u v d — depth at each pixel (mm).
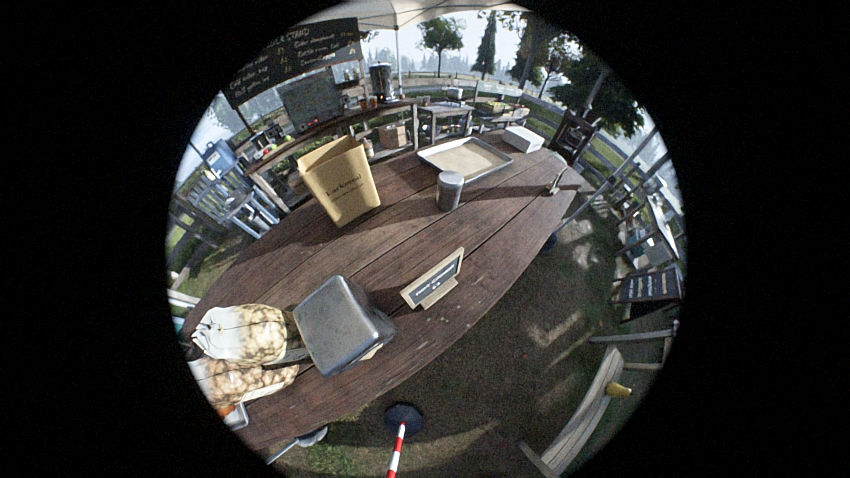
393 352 276
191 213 834
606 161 1997
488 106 2230
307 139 1061
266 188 1065
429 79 2051
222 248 1393
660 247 664
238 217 1706
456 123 3038
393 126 1763
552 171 617
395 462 359
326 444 581
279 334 146
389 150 1938
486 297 331
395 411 760
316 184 270
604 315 1058
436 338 291
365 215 435
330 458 519
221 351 70
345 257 372
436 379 929
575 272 1310
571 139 1636
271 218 1272
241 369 110
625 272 1287
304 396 209
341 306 176
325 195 306
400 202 459
